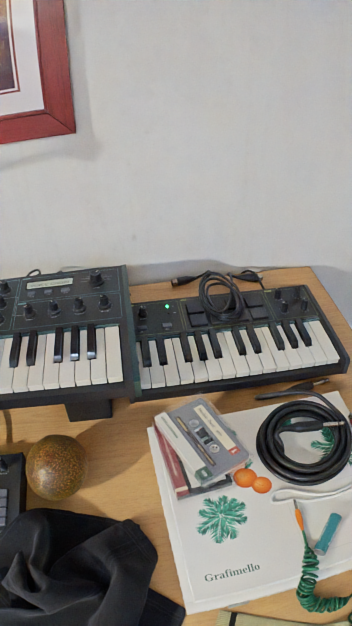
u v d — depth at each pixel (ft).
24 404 1.752
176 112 2.262
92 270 2.224
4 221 2.504
